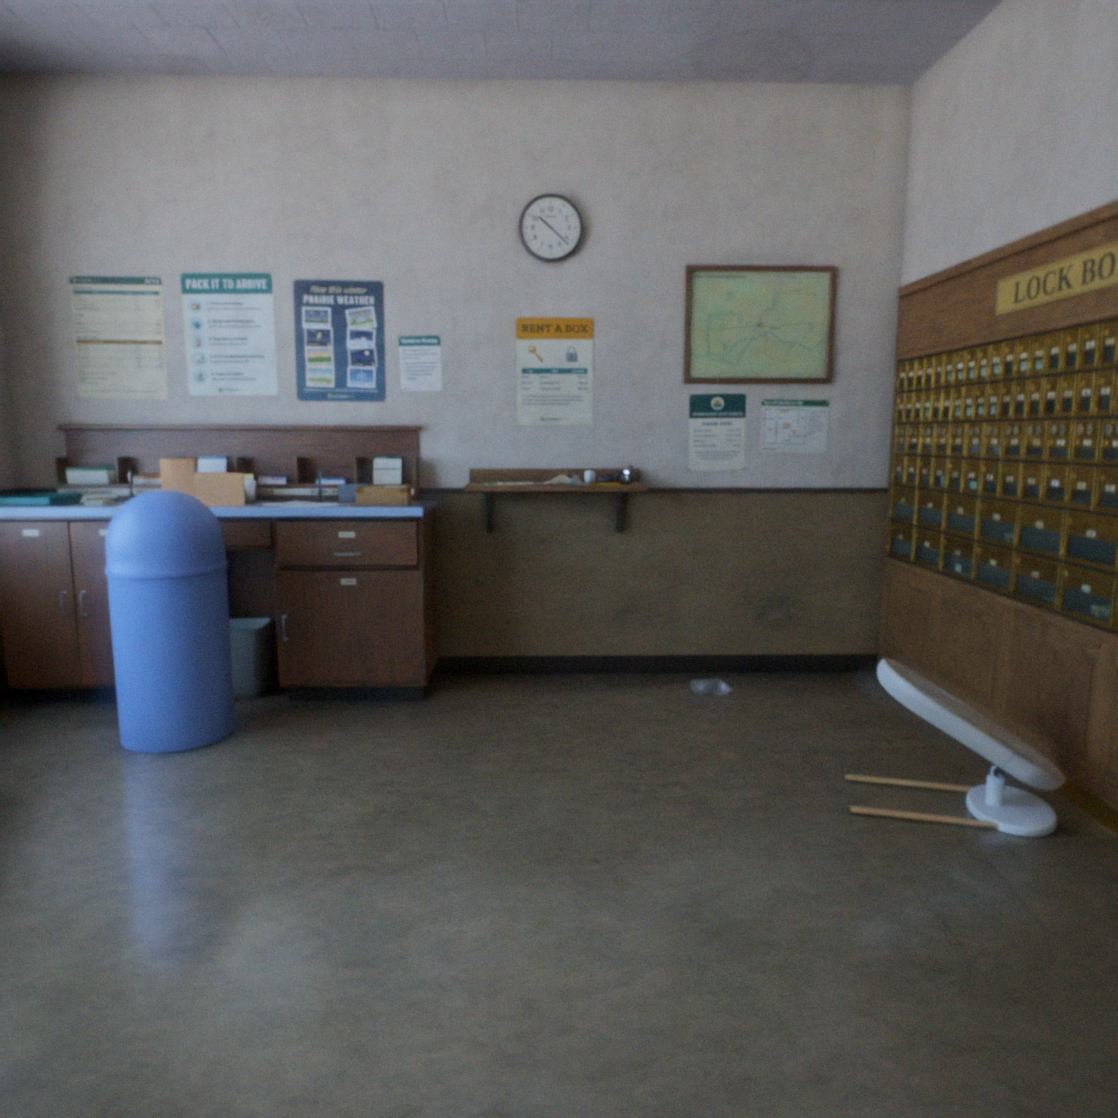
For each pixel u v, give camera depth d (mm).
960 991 1998
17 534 3934
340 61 4009
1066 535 3039
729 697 4234
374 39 3785
